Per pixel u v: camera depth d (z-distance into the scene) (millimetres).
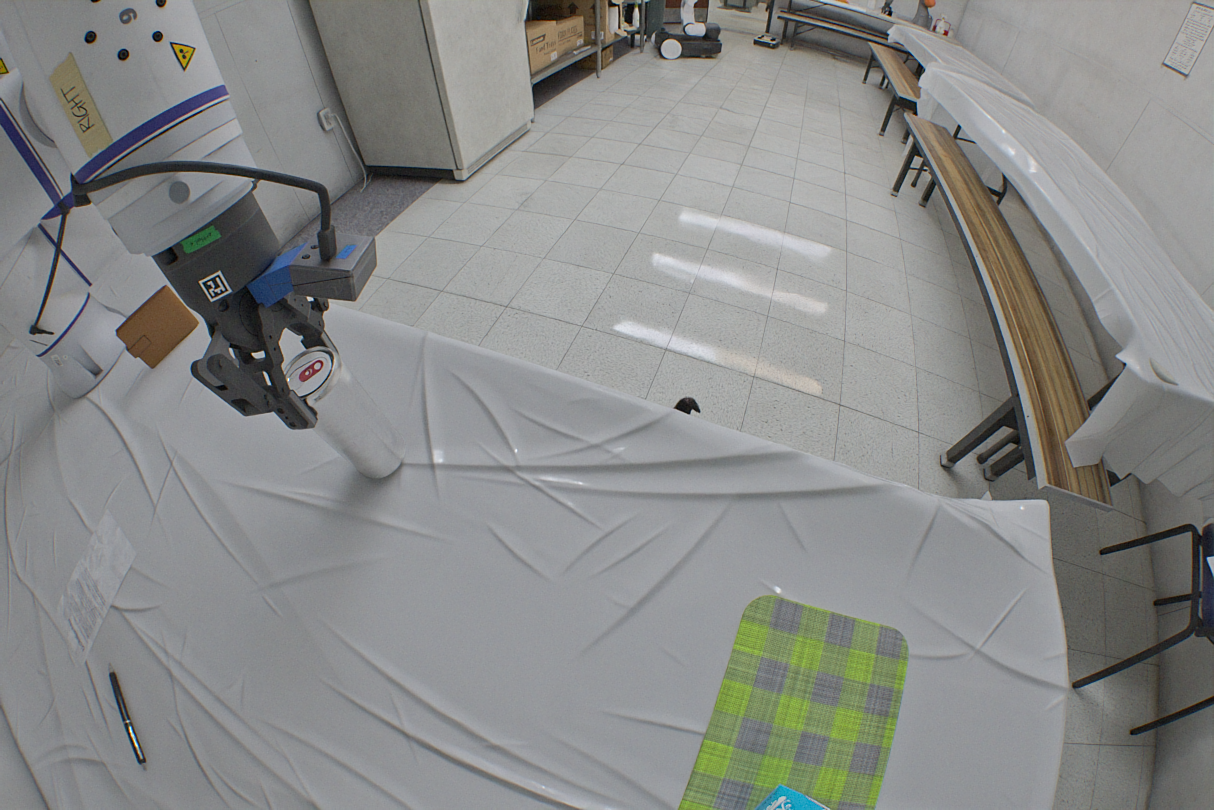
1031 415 808
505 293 1595
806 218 1914
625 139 2331
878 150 2494
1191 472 585
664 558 367
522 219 1860
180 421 435
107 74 80
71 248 362
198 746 244
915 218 2011
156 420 435
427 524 380
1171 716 556
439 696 302
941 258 1823
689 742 288
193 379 472
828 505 379
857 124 2754
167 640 293
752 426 1298
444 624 334
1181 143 864
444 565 361
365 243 230
